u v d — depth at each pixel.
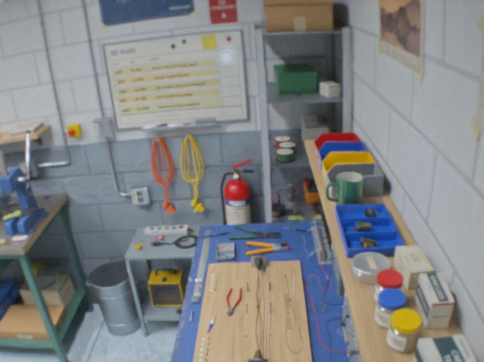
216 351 1.384
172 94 2.337
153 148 2.461
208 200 2.671
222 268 1.777
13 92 2.389
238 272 1.743
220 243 1.937
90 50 2.222
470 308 0.783
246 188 2.460
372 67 1.431
